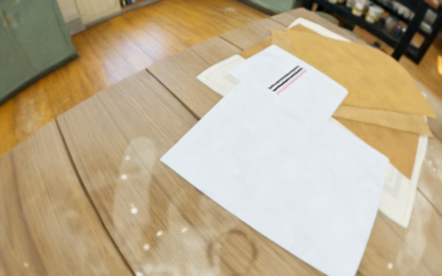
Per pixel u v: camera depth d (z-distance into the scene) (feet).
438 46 9.128
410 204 0.757
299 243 0.685
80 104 1.028
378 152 0.918
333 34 1.611
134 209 0.741
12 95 4.564
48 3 3.772
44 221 0.668
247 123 0.989
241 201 0.777
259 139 0.943
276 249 0.680
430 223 0.693
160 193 0.785
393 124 1.032
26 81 4.549
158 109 1.024
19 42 3.793
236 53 1.322
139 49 5.744
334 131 0.982
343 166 0.871
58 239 0.637
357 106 1.091
